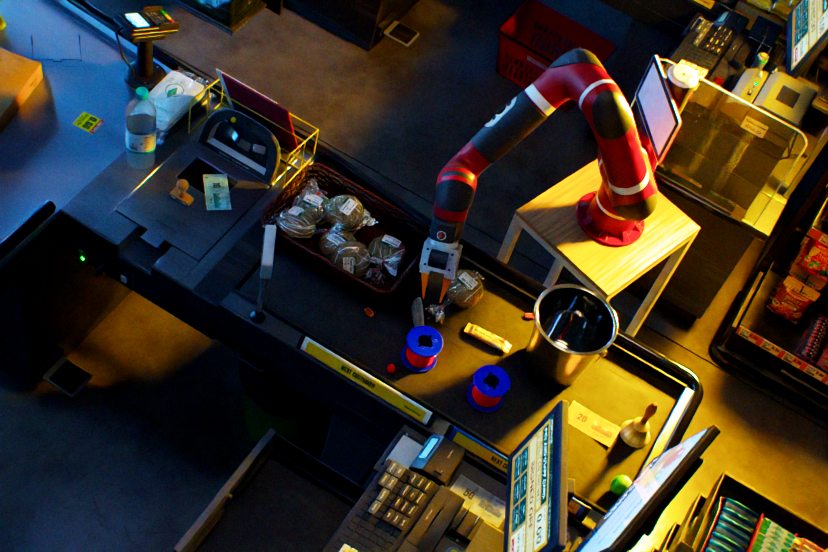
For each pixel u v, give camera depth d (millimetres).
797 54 3874
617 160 3028
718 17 4169
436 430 3057
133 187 3343
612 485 3029
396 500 2809
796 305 4213
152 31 3416
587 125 4954
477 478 3010
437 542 2756
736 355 4440
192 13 4660
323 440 3921
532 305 3365
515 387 3191
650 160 3367
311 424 3728
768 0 4261
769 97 3718
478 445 3018
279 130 3448
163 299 3279
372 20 4906
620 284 3495
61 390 3731
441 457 2926
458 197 2977
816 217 3868
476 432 3088
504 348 3245
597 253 3548
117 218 3271
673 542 2730
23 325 3508
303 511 3046
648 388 3270
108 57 3625
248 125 3406
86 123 3456
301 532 3012
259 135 3406
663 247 3611
